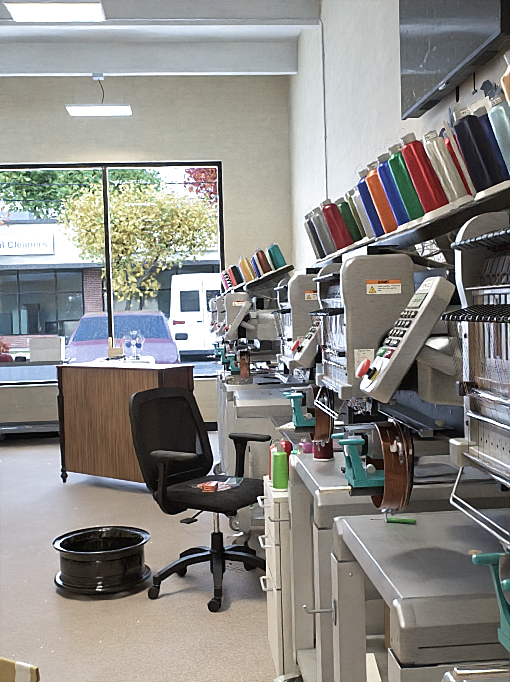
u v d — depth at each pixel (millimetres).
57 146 8667
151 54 7967
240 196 8849
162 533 4862
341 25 5836
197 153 8792
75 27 6622
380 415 2997
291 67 8085
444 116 3625
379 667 2499
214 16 6704
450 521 1791
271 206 8881
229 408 5092
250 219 8867
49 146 8660
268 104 8834
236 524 4857
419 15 3519
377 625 2783
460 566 1484
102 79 7977
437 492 2133
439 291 1240
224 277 6051
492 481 1597
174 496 3693
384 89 4671
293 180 8638
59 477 6625
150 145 8747
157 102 8735
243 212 8858
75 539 4076
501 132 1388
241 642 3238
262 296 4386
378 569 1496
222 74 8069
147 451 3851
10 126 8619
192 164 8861
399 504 1537
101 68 7933
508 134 1382
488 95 3064
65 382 6358
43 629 3433
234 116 8809
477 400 822
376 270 1446
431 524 1771
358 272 1443
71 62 7907
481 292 792
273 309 4452
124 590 3885
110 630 3401
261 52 8055
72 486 6264
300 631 2650
